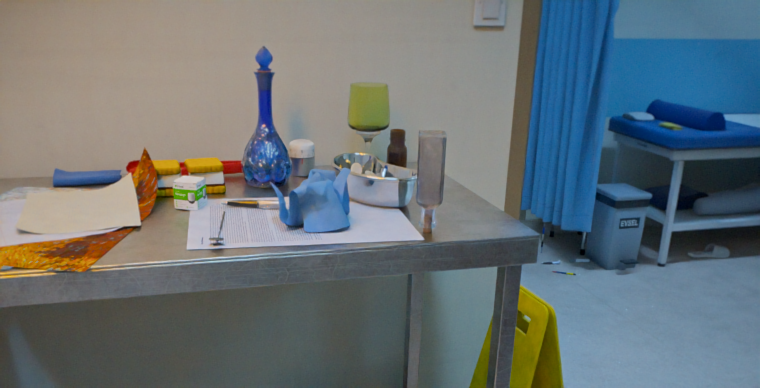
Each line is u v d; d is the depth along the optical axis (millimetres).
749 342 3207
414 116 1751
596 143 3698
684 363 3009
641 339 3212
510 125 1827
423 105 1747
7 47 1469
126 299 1715
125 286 1087
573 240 4490
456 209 1386
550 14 3902
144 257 1104
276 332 1849
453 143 1802
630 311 3495
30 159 1553
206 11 1546
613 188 3990
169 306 1749
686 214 4215
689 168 4723
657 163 4644
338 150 1729
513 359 1771
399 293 1907
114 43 1519
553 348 1725
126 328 1739
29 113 1521
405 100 1731
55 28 1480
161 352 1784
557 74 3866
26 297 1054
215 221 1277
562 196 4003
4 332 1664
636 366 2976
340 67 1663
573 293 3691
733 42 4485
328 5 1609
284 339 1862
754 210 4245
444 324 1977
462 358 2032
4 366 1691
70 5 1473
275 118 1663
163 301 1741
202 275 1114
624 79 4371
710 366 2990
